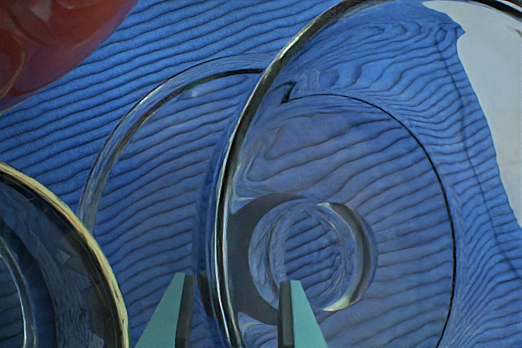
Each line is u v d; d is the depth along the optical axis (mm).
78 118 326
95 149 327
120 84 331
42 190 224
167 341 220
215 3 345
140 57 335
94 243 227
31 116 320
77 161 325
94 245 227
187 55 340
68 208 226
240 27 348
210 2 345
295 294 247
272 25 352
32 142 320
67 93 325
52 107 323
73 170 324
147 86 335
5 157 316
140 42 335
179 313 235
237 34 347
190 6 342
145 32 336
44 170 321
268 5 352
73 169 324
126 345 228
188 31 341
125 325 228
